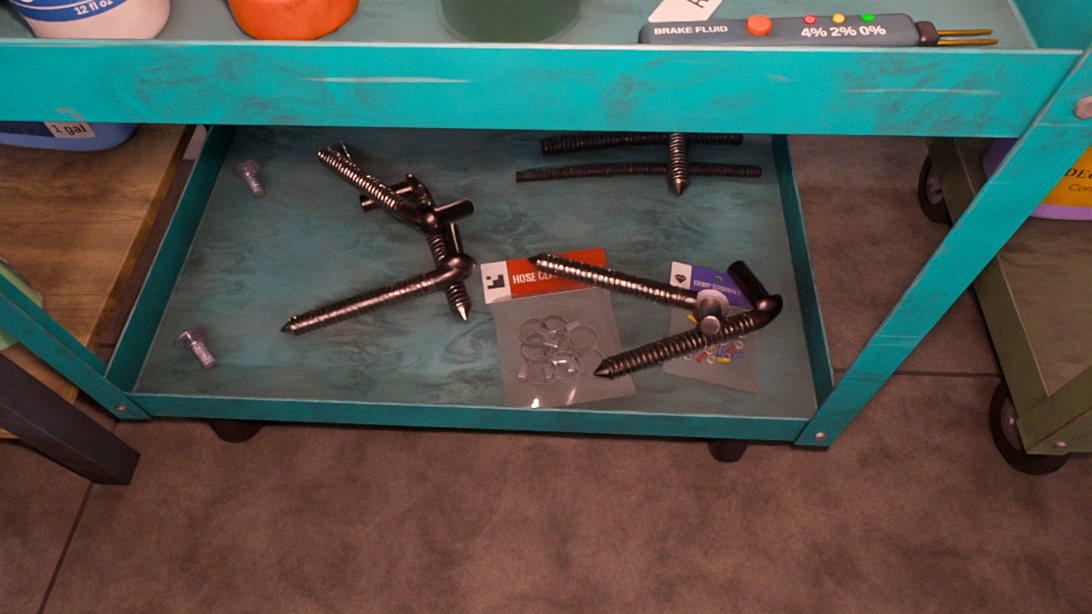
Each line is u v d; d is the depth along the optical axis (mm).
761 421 564
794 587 650
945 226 871
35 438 614
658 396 617
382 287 648
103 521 701
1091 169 645
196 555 681
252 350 653
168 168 772
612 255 701
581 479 711
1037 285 668
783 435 585
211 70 296
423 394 624
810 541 672
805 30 315
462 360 641
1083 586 644
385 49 282
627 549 672
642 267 692
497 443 734
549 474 714
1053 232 701
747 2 355
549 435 737
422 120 313
